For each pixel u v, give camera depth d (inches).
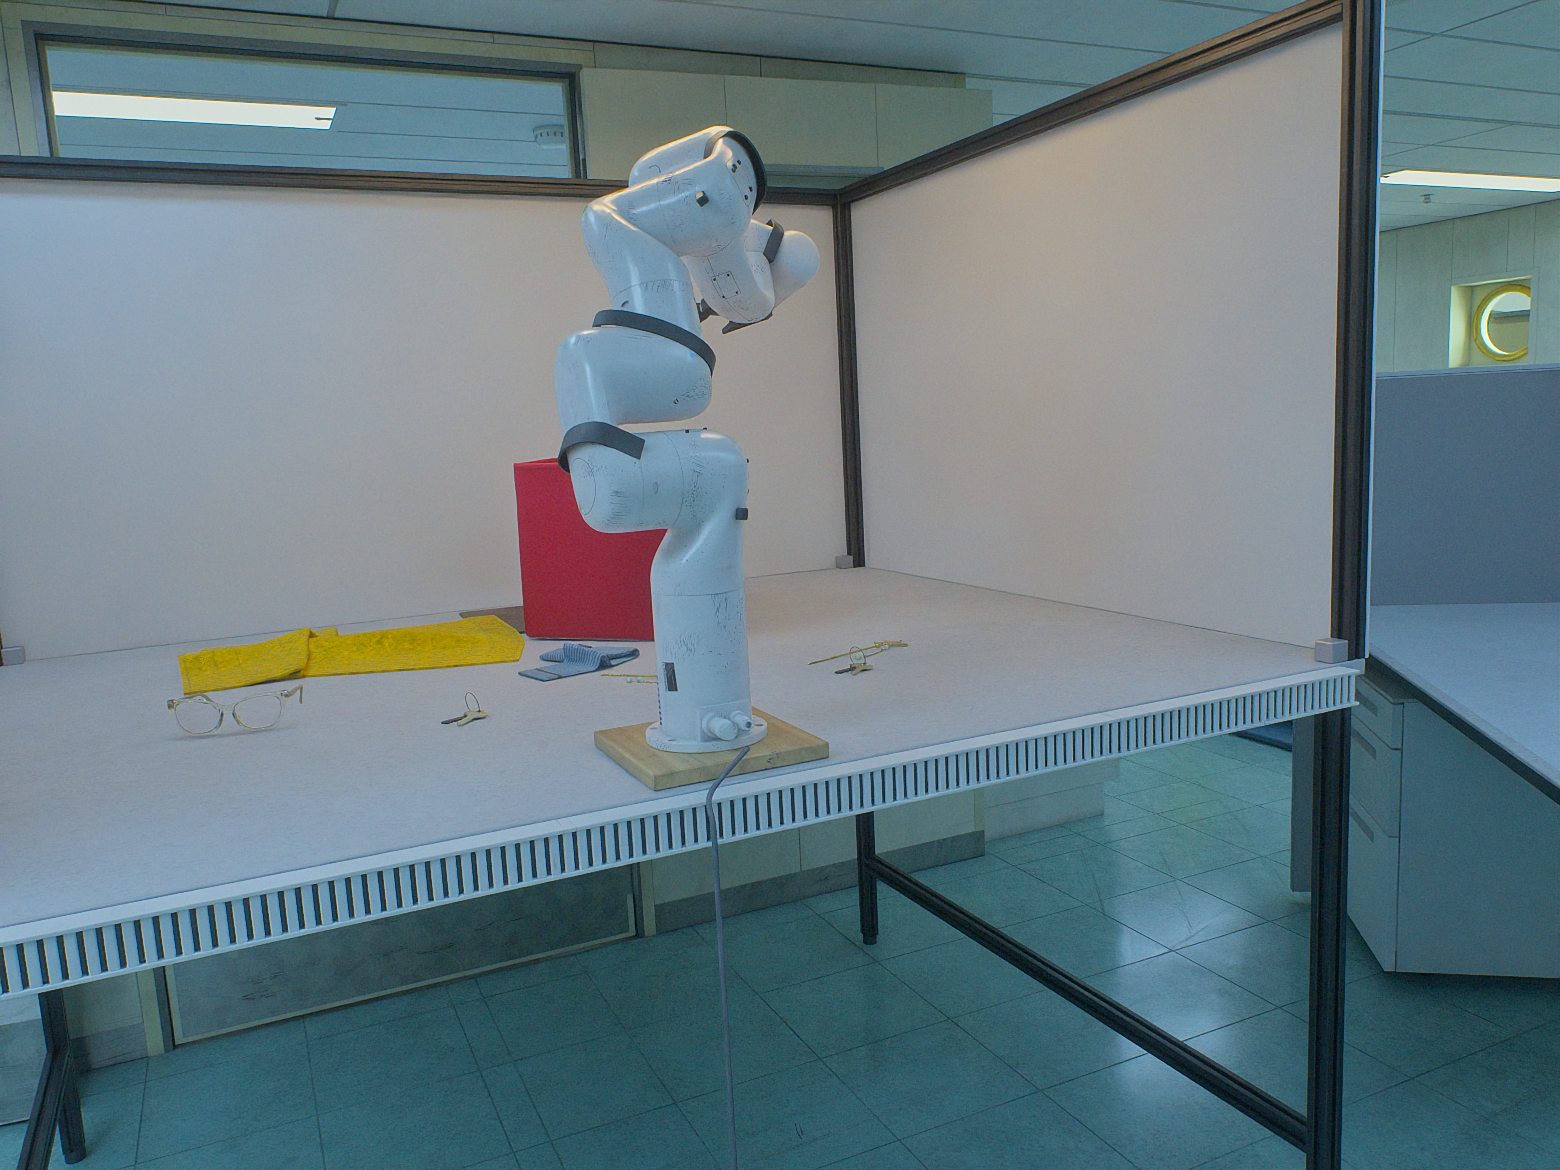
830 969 103.46
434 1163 78.85
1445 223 237.96
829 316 100.47
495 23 94.62
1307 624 61.90
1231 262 63.74
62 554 77.86
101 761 51.62
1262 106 60.83
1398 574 106.54
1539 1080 81.82
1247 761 155.68
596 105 98.58
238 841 40.35
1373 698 96.81
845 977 101.85
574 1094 86.14
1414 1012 91.49
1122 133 69.92
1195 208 65.56
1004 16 99.22
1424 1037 87.92
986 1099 82.91
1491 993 93.73
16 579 76.89
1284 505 62.38
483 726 54.33
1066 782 135.70
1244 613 65.64
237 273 80.48
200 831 41.59
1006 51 109.13
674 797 43.05
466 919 104.48
